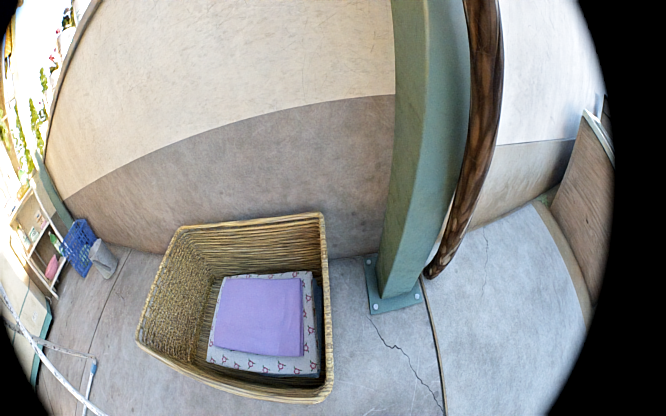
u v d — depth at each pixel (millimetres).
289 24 265
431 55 146
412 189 246
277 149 396
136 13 220
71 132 379
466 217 210
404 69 211
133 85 314
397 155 295
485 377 150
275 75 315
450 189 236
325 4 242
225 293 437
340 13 248
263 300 411
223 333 354
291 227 459
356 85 313
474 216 462
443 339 300
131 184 497
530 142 272
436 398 197
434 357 280
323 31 268
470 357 220
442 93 166
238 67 308
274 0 242
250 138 386
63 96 281
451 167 216
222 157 415
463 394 160
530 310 159
